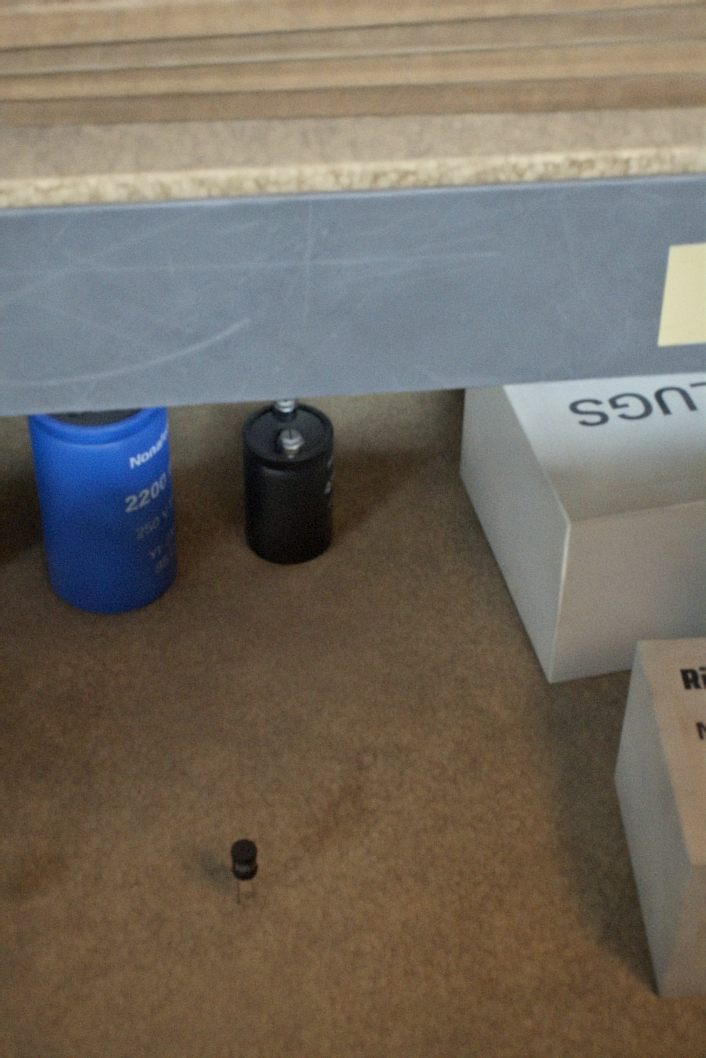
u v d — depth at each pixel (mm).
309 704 676
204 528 742
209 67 304
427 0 295
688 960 574
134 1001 584
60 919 606
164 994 586
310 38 299
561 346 334
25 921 605
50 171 302
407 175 308
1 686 679
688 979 581
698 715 581
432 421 794
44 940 600
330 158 307
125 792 644
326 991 588
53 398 327
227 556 731
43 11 285
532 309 327
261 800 643
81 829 632
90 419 652
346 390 334
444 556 733
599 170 312
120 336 320
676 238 321
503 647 698
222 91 307
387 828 635
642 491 642
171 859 624
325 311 322
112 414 654
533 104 317
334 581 722
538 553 670
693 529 647
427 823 637
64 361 322
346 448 780
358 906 612
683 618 677
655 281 326
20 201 302
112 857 624
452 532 744
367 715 672
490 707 676
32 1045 572
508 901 615
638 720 607
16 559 727
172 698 676
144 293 315
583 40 307
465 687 683
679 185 313
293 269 315
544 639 680
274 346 326
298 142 310
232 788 647
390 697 679
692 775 564
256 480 702
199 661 690
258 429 705
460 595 718
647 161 312
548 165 310
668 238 320
